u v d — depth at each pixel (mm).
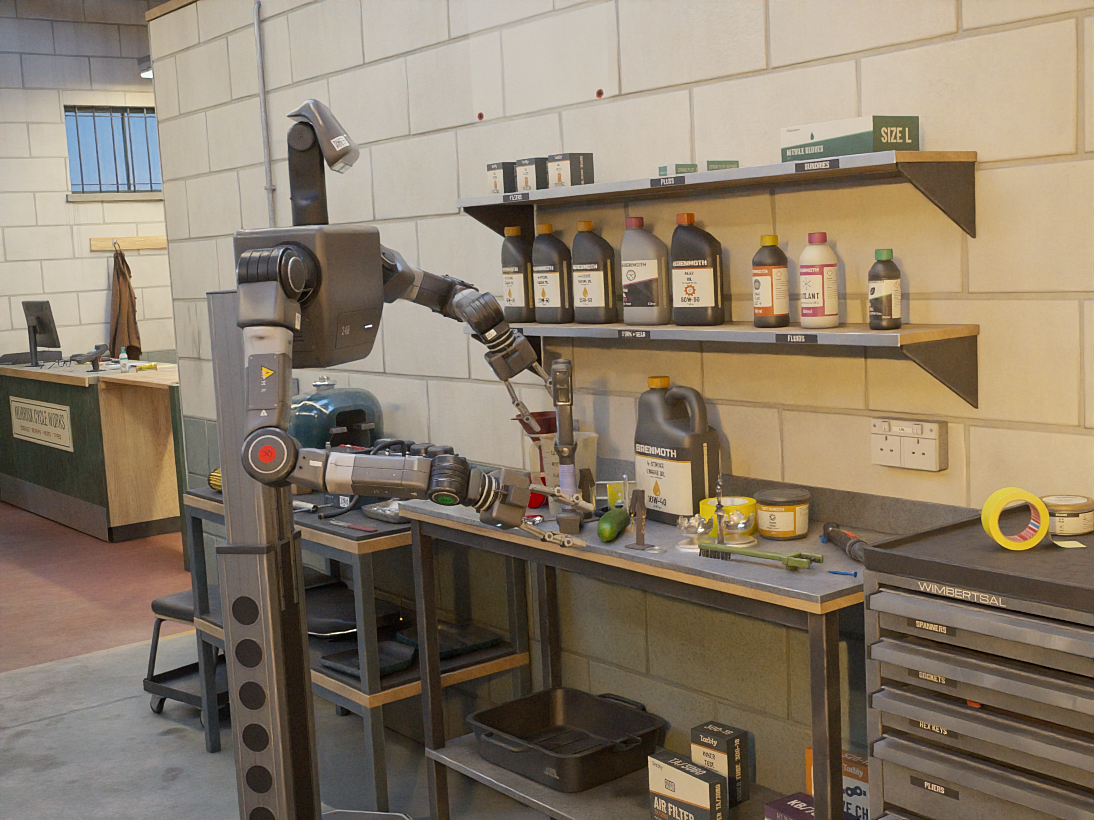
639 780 2983
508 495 2362
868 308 2572
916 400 2509
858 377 2611
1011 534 2115
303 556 4593
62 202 9098
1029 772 2070
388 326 3980
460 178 3597
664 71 2937
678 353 3006
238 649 2720
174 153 5064
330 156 2540
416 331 3861
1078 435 2257
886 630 2035
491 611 3720
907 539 2084
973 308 2390
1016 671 1838
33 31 8915
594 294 2981
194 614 4104
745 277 2817
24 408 8313
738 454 2894
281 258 2395
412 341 3884
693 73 2869
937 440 2441
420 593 3188
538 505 3000
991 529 2004
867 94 2517
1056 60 2210
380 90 3865
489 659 3507
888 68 2473
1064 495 2150
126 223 9375
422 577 3177
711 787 2611
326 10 4054
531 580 3557
